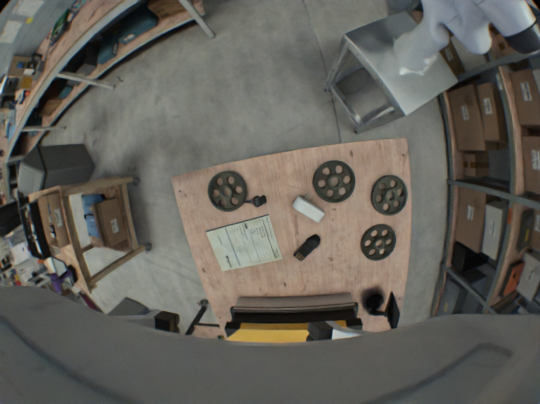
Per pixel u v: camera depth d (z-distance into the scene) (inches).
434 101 41.28
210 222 23.67
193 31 44.15
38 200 26.54
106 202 45.91
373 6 35.14
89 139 57.63
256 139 51.49
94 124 55.77
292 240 22.97
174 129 53.20
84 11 16.59
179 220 60.37
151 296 71.77
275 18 41.12
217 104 50.10
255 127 50.70
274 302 24.23
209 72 47.76
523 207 19.98
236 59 46.05
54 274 26.35
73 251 31.42
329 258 22.99
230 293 26.03
